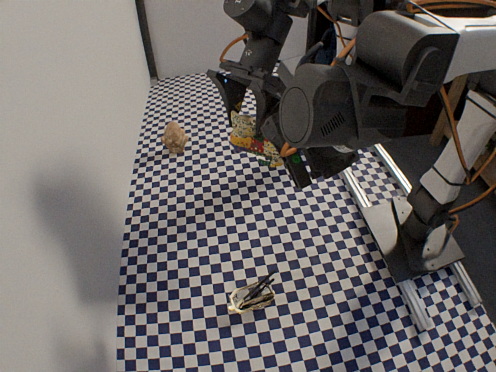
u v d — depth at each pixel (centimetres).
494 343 40.6
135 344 44.4
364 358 42.5
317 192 70.6
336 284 53.2
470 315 45.4
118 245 57.2
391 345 43.6
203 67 120.2
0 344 18.6
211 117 95.2
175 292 52.3
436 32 18.6
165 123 93.4
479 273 130.8
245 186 72.3
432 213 45.5
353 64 26.4
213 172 76.0
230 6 35.5
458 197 172.3
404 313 47.8
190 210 66.9
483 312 45.4
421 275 53.2
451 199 44.5
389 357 42.1
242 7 34.4
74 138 43.1
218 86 44.7
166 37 106.9
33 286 26.0
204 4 100.5
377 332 45.7
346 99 22.4
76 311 34.2
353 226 63.0
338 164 35.7
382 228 59.2
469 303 47.3
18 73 27.2
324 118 21.9
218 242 60.6
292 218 65.0
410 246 54.4
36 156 31.1
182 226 63.6
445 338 43.0
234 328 47.5
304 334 46.4
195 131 89.6
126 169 71.2
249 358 43.6
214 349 44.6
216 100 103.5
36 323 24.7
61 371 26.1
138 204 68.2
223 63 41.7
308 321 48.1
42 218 30.9
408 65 19.9
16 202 25.9
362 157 80.0
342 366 41.8
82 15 46.1
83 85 47.7
